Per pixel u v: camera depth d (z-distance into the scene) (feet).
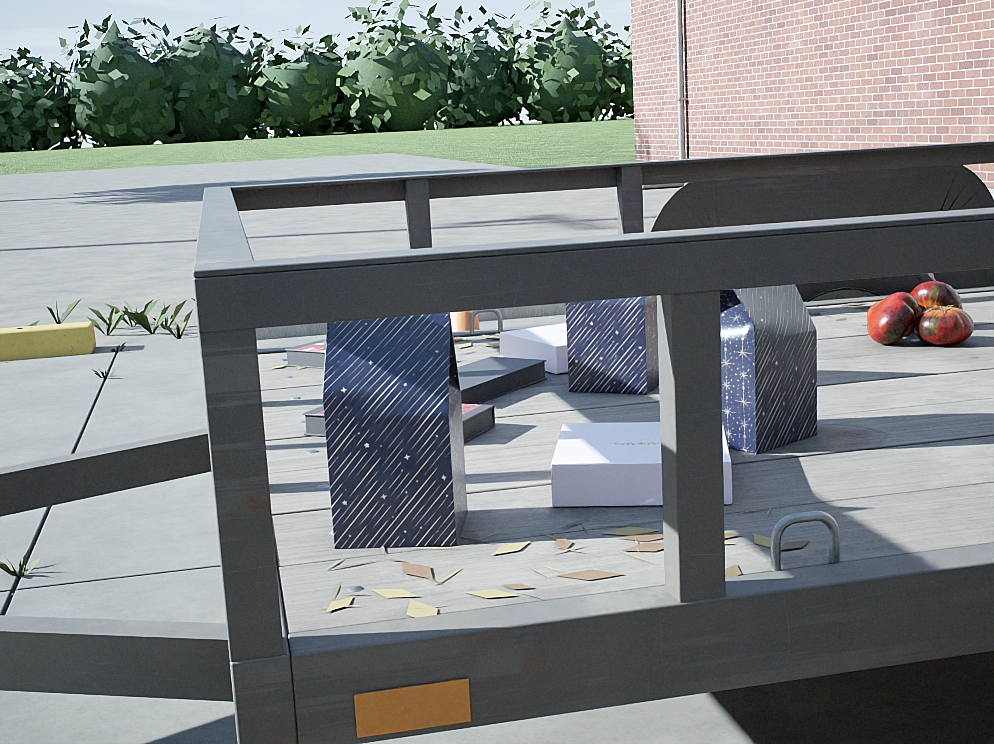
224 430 3.433
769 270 3.676
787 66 41.396
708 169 9.068
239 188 8.273
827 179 9.653
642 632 3.790
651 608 3.784
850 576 3.945
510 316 19.502
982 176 31.401
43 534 9.998
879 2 35.432
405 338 4.458
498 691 3.725
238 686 3.557
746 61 44.501
